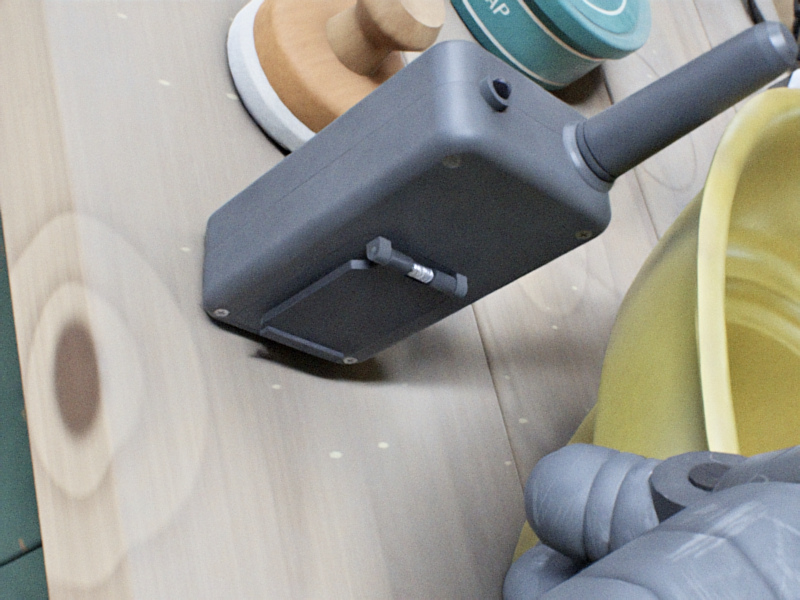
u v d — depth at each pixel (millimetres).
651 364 219
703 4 685
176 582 251
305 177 260
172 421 268
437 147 226
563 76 472
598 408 239
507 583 141
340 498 298
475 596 320
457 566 320
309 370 309
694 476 119
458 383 355
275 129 330
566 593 71
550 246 260
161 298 281
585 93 511
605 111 245
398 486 316
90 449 260
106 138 290
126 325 270
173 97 314
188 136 312
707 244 209
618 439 221
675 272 231
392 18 312
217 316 284
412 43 318
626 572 70
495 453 354
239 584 263
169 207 296
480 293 279
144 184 293
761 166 302
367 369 326
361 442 312
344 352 296
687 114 232
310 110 324
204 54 331
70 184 277
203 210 304
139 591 244
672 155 554
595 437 235
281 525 279
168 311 281
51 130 286
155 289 281
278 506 281
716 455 124
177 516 258
